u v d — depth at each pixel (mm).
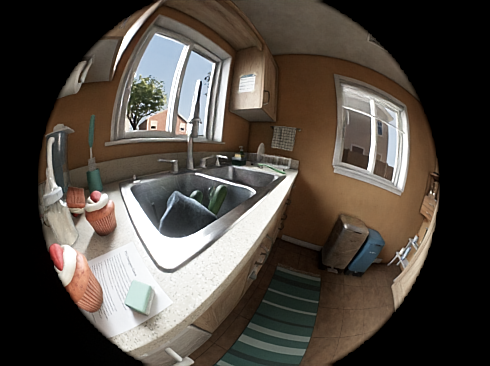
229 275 122
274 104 1025
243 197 462
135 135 464
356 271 639
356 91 580
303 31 318
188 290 90
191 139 579
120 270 75
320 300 535
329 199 1014
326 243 994
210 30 372
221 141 975
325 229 1080
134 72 263
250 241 184
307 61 700
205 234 186
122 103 320
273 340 289
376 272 484
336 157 885
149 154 501
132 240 132
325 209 1054
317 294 603
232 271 127
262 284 801
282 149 1186
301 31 329
